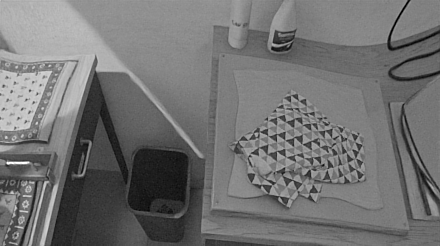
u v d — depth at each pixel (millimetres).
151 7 786
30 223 675
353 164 633
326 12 742
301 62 777
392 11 756
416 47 789
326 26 772
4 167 692
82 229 1540
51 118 800
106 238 1524
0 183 705
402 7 755
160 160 1326
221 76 723
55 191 726
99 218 1560
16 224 668
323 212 606
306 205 610
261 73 726
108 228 1542
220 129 671
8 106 814
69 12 810
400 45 788
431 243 608
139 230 1538
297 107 688
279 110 677
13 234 658
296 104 692
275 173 614
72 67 859
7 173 687
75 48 917
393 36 798
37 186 706
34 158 733
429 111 650
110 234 1531
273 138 637
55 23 842
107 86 1069
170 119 1198
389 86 755
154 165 1360
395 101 738
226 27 818
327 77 732
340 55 794
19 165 694
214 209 613
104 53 937
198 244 1514
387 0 738
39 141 769
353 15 749
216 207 609
